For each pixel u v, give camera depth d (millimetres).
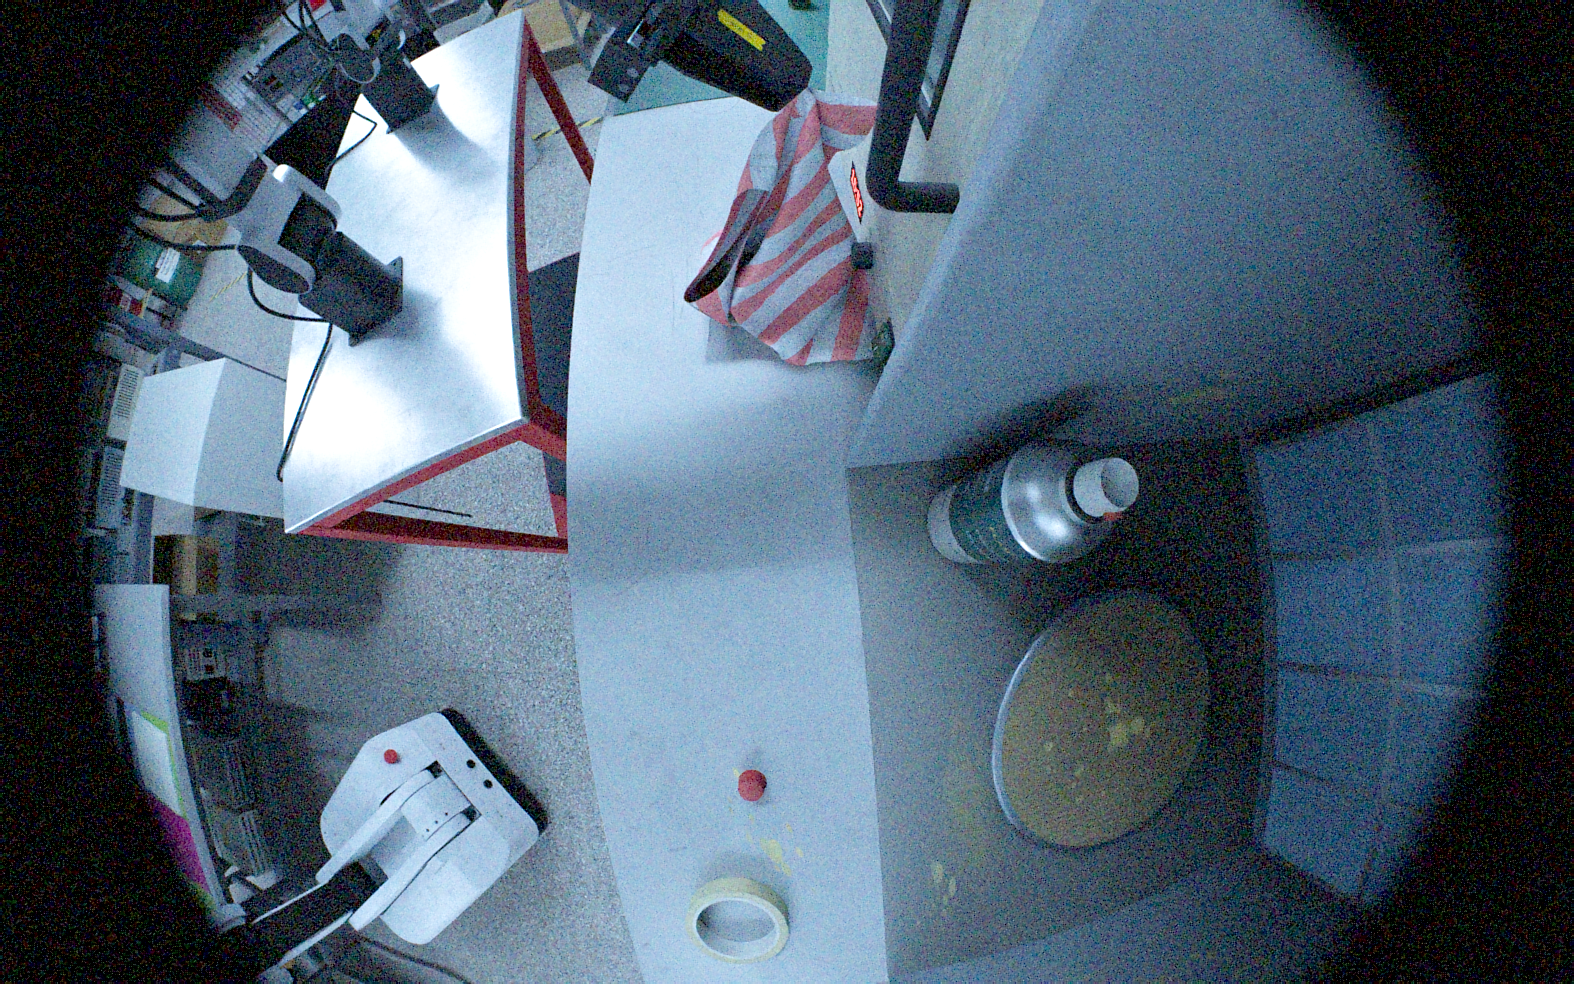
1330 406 236
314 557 1220
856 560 333
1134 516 337
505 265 369
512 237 386
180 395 524
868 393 363
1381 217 51
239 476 606
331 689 1145
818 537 346
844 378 365
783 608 338
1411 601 155
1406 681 150
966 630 324
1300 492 262
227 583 1048
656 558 343
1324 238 66
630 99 422
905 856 296
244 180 158
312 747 1102
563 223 1412
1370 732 172
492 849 834
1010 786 275
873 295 345
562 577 1223
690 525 347
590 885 1073
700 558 343
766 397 363
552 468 945
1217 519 336
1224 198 64
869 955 289
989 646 322
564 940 1031
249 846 793
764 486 352
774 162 222
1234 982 147
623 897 297
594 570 341
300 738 1105
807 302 354
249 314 1409
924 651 321
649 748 320
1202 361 158
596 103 1528
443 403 347
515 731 1150
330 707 1134
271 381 667
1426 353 117
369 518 443
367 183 401
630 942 1040
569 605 1211
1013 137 61
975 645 322
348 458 340
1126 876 285
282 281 241
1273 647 287
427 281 369
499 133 403
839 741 322
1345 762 189
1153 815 267
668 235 388
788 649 333
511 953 1008
